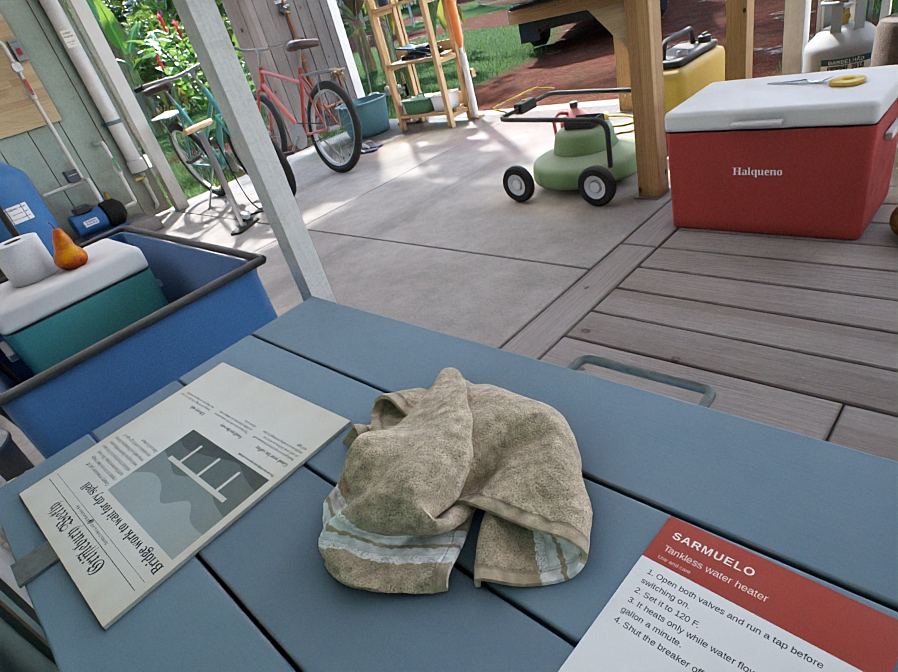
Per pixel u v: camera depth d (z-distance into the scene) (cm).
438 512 42.7
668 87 272.1
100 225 387.3
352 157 389.3
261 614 42.8
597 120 223.1
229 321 115.7
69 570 51.4
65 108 384.0
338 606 41.7
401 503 41.5
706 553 37.9
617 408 52.0
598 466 46.7
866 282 148.6
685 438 46.9
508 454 46.9
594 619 36.2
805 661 31.1
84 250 143.8
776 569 35.8
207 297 111.4
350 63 518.3
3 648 64.8
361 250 263.5
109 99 392.2
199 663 40.6
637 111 215.0
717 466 43.8
